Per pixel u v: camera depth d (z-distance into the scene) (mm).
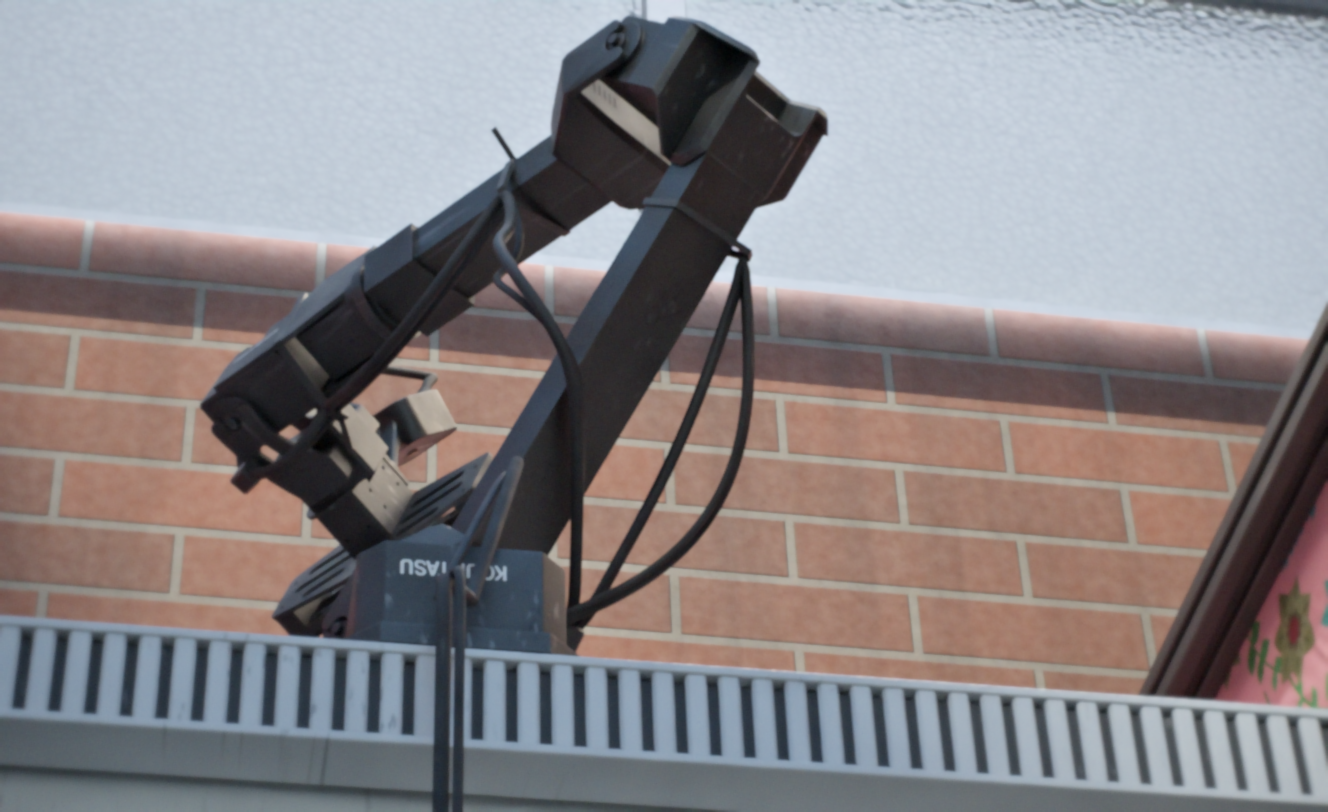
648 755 1098
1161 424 3021
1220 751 1142
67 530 2703
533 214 1482
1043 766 1128
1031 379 3030
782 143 1405
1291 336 3177
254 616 2677
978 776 1116
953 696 1139
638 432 2894
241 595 2689
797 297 3047
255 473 1566
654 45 1402
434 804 1038
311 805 1109
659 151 1467
